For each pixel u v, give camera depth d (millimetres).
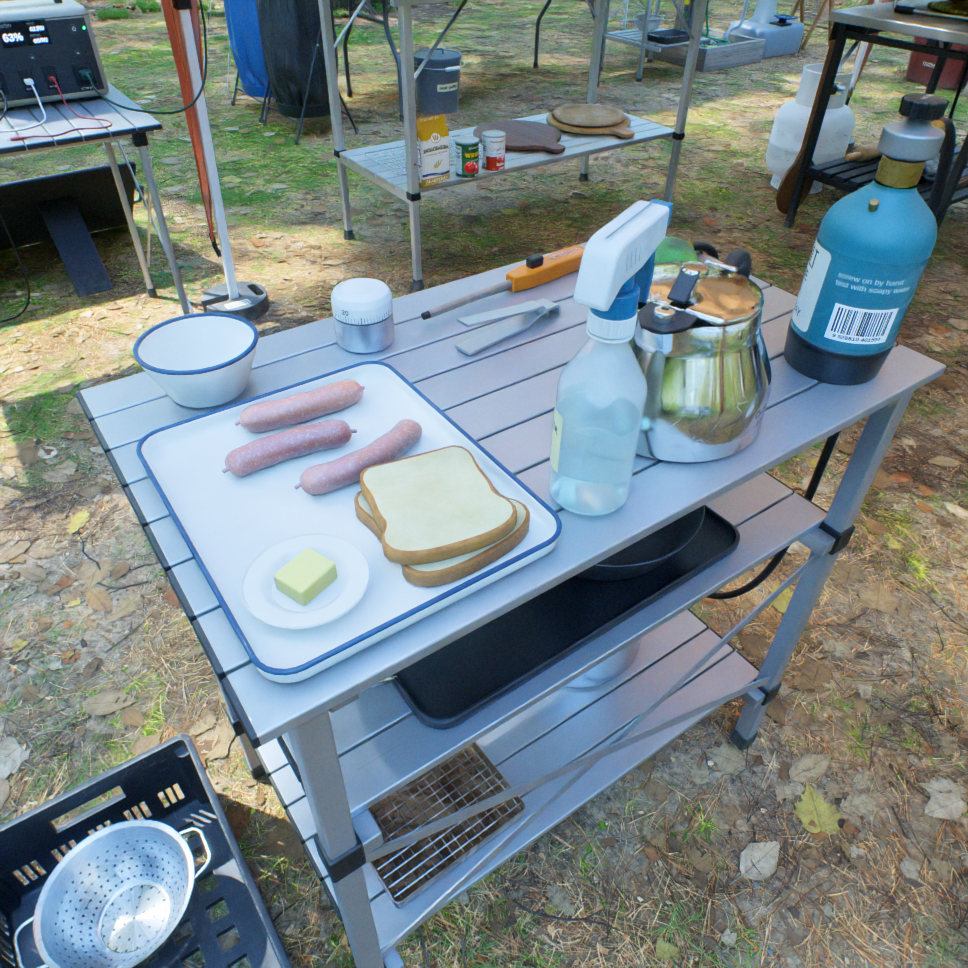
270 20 3395
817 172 2724
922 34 2262
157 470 625
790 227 2904
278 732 453
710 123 3980
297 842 1101
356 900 677
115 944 973
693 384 603
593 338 511
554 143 2599
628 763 1023
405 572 527
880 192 652
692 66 2624
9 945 965
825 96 2602
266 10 3394
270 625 503
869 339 703
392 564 547
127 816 1130
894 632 1409
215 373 662
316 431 630
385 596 524
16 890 1019
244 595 507
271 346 786
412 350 783
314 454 644
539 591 542
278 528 574
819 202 3109
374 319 752
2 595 1459
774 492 952
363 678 476
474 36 5700
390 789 651
